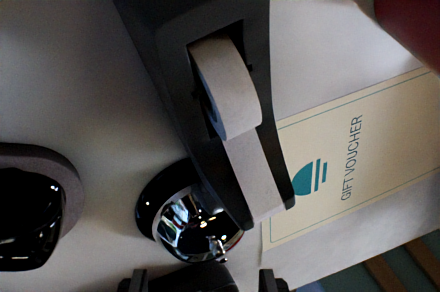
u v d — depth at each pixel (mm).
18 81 255
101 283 392
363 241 526
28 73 255
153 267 405
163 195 339
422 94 401
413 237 575
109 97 285
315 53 326
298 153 384
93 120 291
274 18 295
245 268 463
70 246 351
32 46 246
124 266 390
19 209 283
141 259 392
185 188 333
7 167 272
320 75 341
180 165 336
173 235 333
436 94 410
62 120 282
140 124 306
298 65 327
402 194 495
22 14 234
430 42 278
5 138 274
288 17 299
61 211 282
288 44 312
